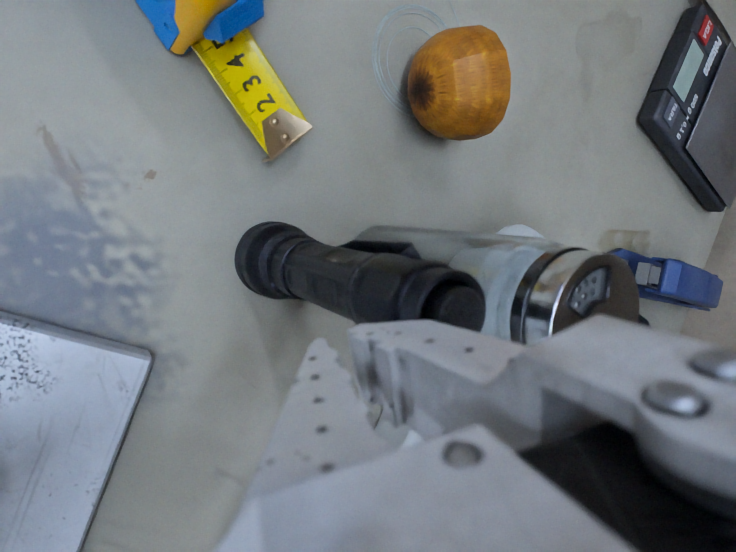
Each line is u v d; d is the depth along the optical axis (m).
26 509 0.193
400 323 0.115
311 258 0.179
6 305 0.193
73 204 0.200
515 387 0.070
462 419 0.086
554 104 0.325
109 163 0.205
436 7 0.271
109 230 0.208
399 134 0.271
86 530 0.206
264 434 0.256
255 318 0.245
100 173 0.203
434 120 0.244
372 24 0.253
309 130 0.227
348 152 0.257
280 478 0.064
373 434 0.071
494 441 0.055
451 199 0.294
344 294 0.150
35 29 0.186
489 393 0.077
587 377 0.059
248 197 0.235
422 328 0.109
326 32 0.242
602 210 0.364
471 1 0.281
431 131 0.256
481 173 0.303
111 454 0.206
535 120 0.319
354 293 0.144
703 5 0.365
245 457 0.253
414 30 0.266
